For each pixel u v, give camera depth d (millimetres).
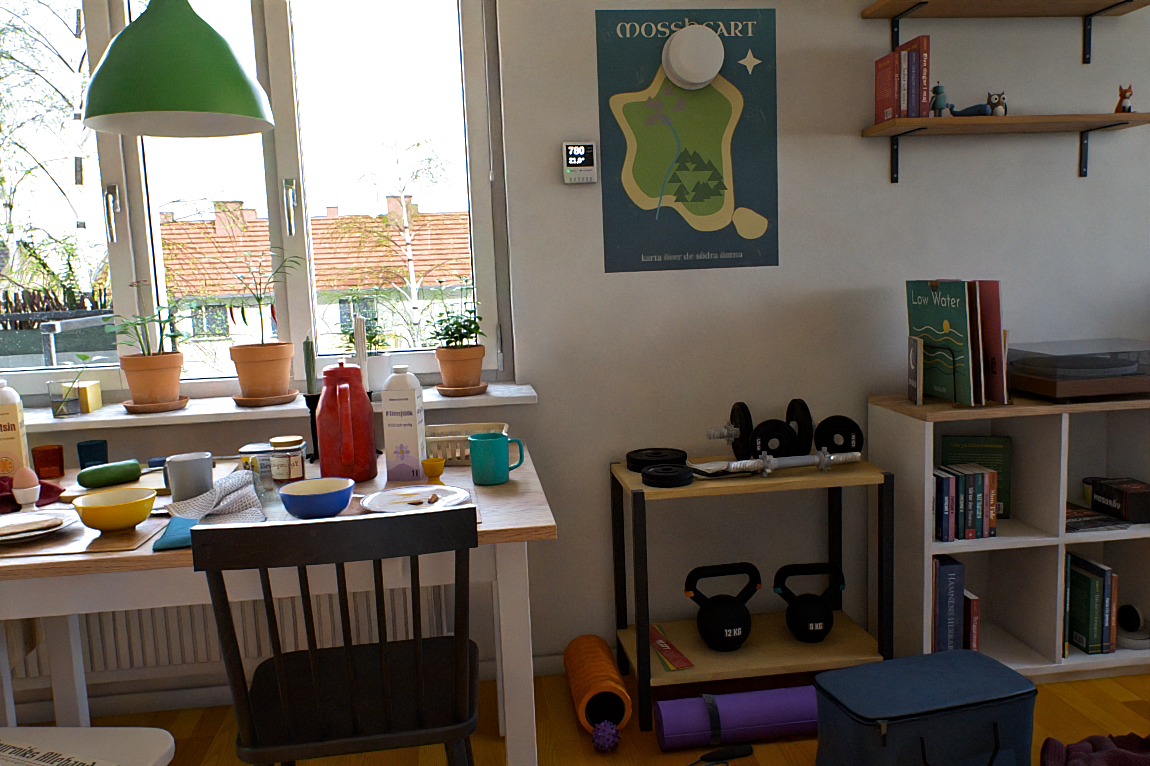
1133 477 2710
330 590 1626
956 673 2077
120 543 1579
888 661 2155
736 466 2368
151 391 2348
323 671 1738
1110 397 2501
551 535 1601
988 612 2831
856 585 2817
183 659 2499
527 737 1694
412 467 1975
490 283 2638
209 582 1377
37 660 2449
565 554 2693
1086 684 2528
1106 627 2557
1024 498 2614
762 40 2579
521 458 1958
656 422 2677
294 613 2521
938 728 1946
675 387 2672
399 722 1530
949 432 2749
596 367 2636
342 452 1913
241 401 2380
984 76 2670
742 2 2560
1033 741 2249
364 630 2545
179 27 1684
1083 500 2816
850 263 2690
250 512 1676
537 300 2592
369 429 1988
